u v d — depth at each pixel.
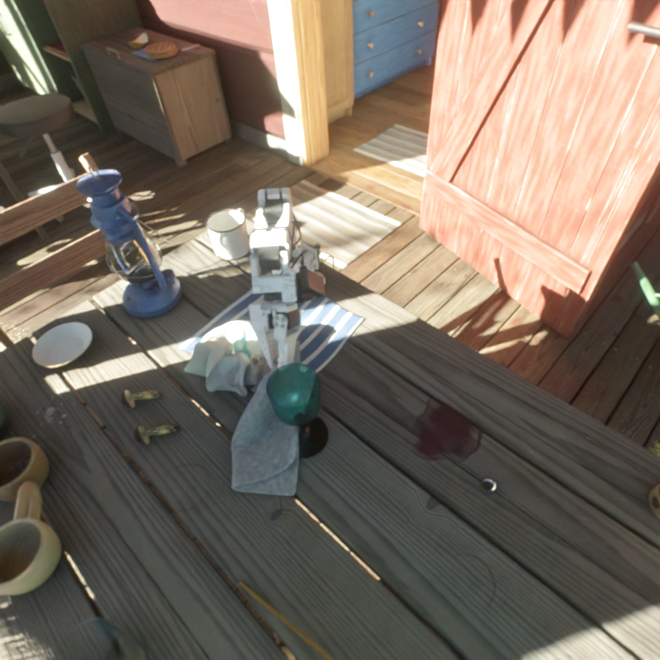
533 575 0.590
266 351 0.669
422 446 0.704
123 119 3.080
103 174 0.765
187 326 0.906
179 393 0.799
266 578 0.593
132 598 0.586
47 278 1.132
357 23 3.006
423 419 0.737
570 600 0.559
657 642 0.525
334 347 0.845
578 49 1.270
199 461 0.710
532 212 1.652
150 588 0.592
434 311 1.927
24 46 3.341
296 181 2.694
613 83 1.230
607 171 1.346
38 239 2.455
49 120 2.225
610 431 0.702
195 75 2.654
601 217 1.426
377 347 0.843
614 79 1.224
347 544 0.620
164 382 0.817
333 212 2.450
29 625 0.573
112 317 0.940
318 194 2.578
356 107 3.351
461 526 0.622
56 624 0.571
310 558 0.606
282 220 0.696
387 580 0.584
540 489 0.649
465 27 1.559
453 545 0.606
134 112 2.897
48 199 1.121
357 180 2.662
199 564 0.609
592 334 1.795
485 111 1.615
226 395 0.790
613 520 0.616
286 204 0.728
